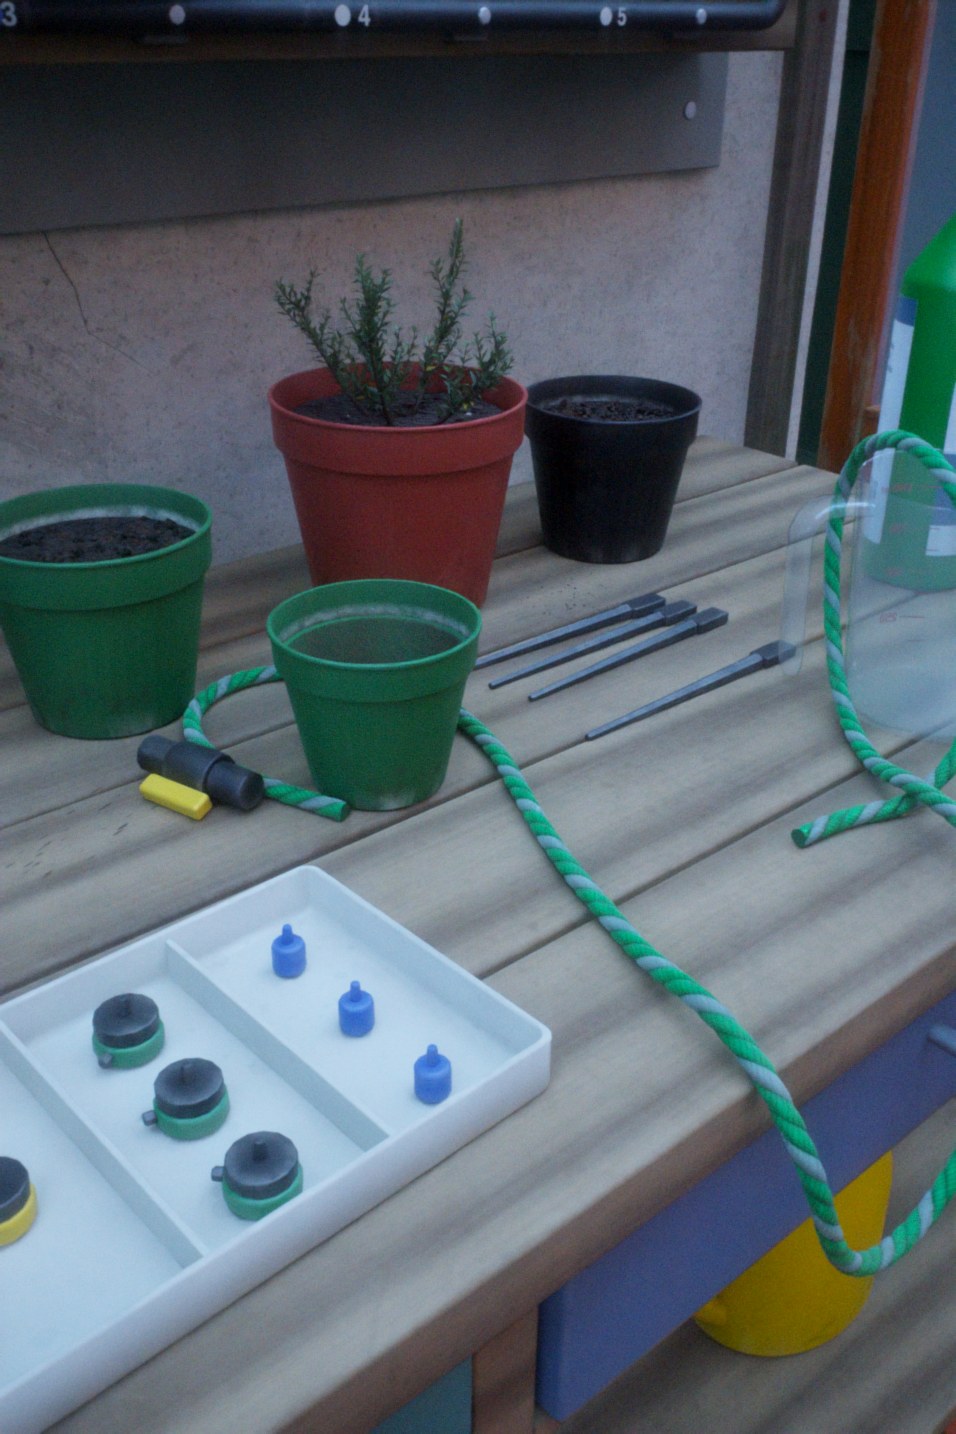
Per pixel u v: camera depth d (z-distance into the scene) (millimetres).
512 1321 383
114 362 752
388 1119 411
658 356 1042
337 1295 359
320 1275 364
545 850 544
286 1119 411
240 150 744
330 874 533
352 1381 340
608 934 499
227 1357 342
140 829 560
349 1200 373
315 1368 340
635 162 940
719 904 517
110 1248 368
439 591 593
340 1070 430
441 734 563
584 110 893
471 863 540
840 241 2118
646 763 613
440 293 886
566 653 704
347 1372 339
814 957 488
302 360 833
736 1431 805
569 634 729
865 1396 826
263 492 849
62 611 583
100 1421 326
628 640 731
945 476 573
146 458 786
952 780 601
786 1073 444
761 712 658
